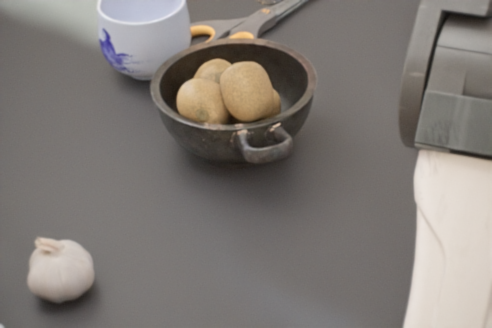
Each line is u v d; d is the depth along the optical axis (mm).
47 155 1154
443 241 547
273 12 1303
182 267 1026
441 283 545
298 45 1279
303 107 1090
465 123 547
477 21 566
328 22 1311
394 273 1008
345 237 1045
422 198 554
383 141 1146
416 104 562
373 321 967
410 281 1000
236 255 1034
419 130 554
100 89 1234
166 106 1094
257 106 1061
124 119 1193
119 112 1202
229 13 1335
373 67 1241
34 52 1293
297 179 1109
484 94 550
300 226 1059
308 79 1117
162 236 1058
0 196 1110
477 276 540
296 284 1004
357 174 1110
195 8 1347
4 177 1132
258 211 1077
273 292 998
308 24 1310
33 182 1124
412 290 553
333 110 1188
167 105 1140
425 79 560
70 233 1066
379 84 1218
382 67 1241
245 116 1064
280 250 1037
